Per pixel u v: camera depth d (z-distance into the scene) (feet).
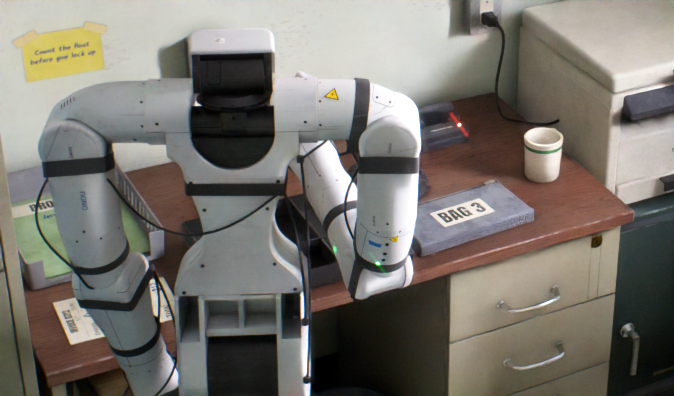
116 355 7.869
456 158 10.618
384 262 7.628
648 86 10.548
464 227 9.615
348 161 10.477
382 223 7.463
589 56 10.564
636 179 10.893
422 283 10.025
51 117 7.141
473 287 9.755
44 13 9.358
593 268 10.300
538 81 11.258
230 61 7.179
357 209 7.541
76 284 7.491
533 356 10.359
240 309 7.511
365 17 10.673
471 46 11.307
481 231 9.647
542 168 10.319
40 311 8.666
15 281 7.798
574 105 10.856
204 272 7.404
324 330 11.747
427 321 10.093
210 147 7.192
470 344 9.971
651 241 11.095
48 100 9.629
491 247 9.602
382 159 7.337
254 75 7.159
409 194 7.464
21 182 9.691
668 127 10.842
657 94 10.547
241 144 7.211
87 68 9.673
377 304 10.867
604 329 10.640
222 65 7.145
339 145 10.674
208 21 10.006
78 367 8.245
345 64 10.756
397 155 7.355
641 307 11.361
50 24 9.411
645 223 10.960
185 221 9.369
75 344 8.410
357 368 11.558
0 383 8.018
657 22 11.171
